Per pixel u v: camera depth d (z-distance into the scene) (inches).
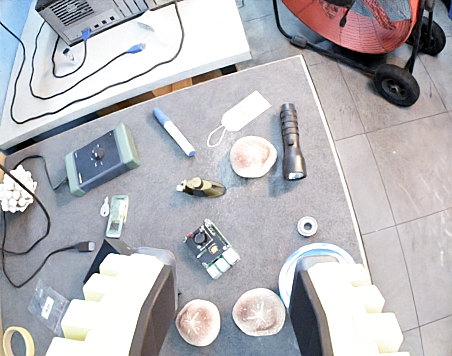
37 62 36.47
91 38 34.83
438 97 55.30
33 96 34.15
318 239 22.58
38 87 34.61
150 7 32.90
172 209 26.09
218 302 22.85
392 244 49.78
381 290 47.92
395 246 49.54
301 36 64.64
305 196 23.81
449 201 49.16
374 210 52.36
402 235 49.80
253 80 28.14
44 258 27.74
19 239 29.23
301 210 23.56
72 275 26.44
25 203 28.72
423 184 51.37
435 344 42.42
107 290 3.41
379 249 50.12
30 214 29.80
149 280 3.71
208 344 21.99
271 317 20.71
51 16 30.78
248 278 22.92
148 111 29.87
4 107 35.50
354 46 57.98
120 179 28.24
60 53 35.60
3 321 26.77
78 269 26.48
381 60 60.80
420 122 54.83
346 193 23.57
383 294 47.62
